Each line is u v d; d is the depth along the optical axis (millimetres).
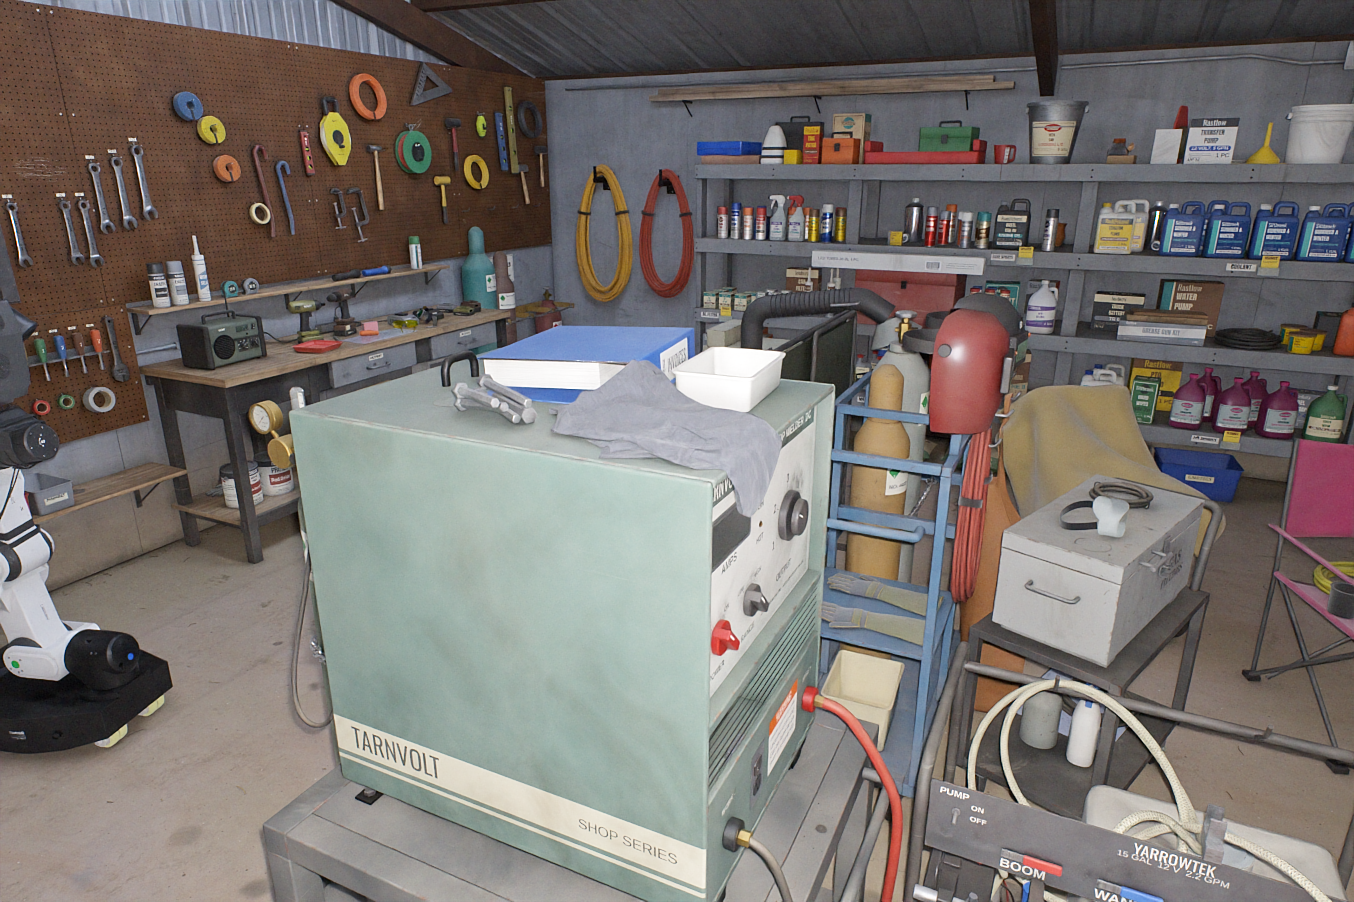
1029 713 2502
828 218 5333
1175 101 4843
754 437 1192
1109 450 3429
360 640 1443
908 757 2521
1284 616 3640
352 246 5054
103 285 3821
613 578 1162
